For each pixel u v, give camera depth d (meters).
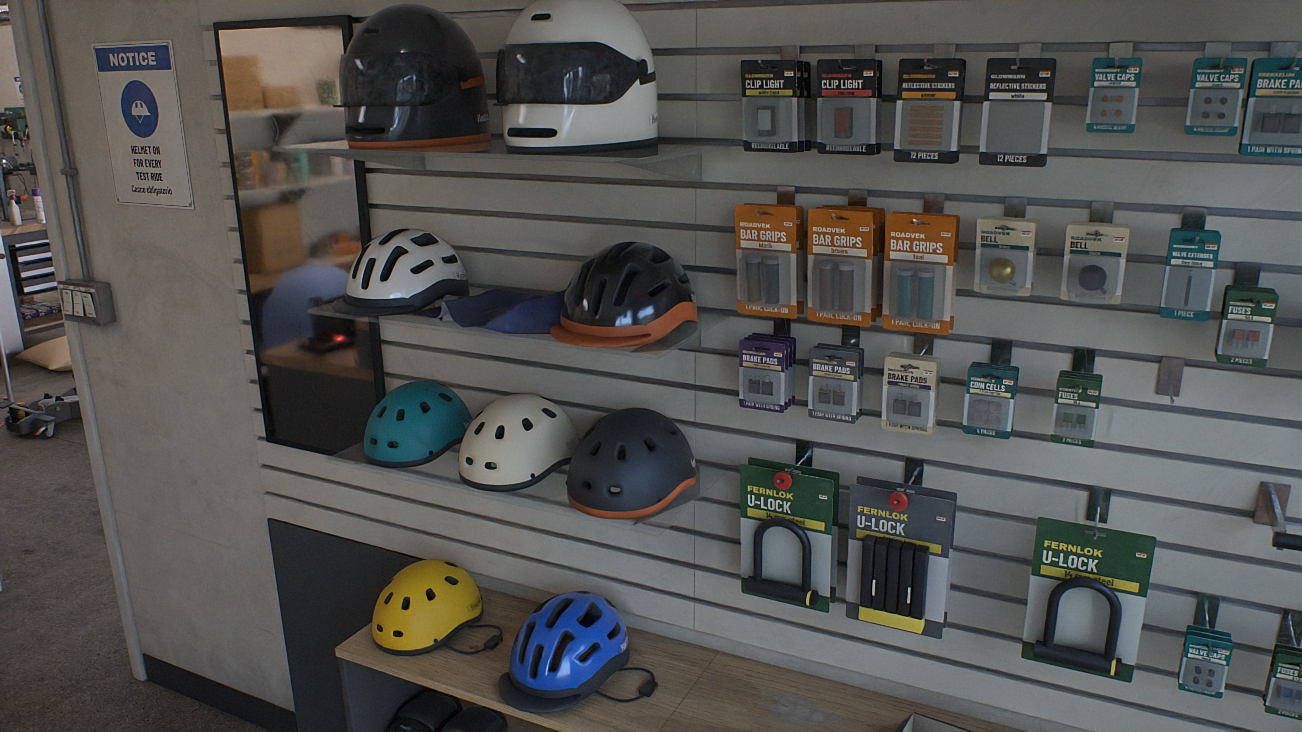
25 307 6.934
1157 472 1.507
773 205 1.605
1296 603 1.465
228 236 2.302
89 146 2.478
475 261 1.992
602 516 1.649
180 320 2.495
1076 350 1.511
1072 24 1.396
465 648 2.016
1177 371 1.453
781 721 1.779
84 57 2.397
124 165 2.431
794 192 1.648
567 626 1.860
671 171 1.605
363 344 2.175
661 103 1.716
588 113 1.465
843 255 1.542
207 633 2.819
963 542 1.682
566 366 1.974
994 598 1.686
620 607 2.065
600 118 1.476
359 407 2.234
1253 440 1.433
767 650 1.950
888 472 1.710
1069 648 1.539
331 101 2.031
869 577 1.644
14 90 10.654
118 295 2.585
